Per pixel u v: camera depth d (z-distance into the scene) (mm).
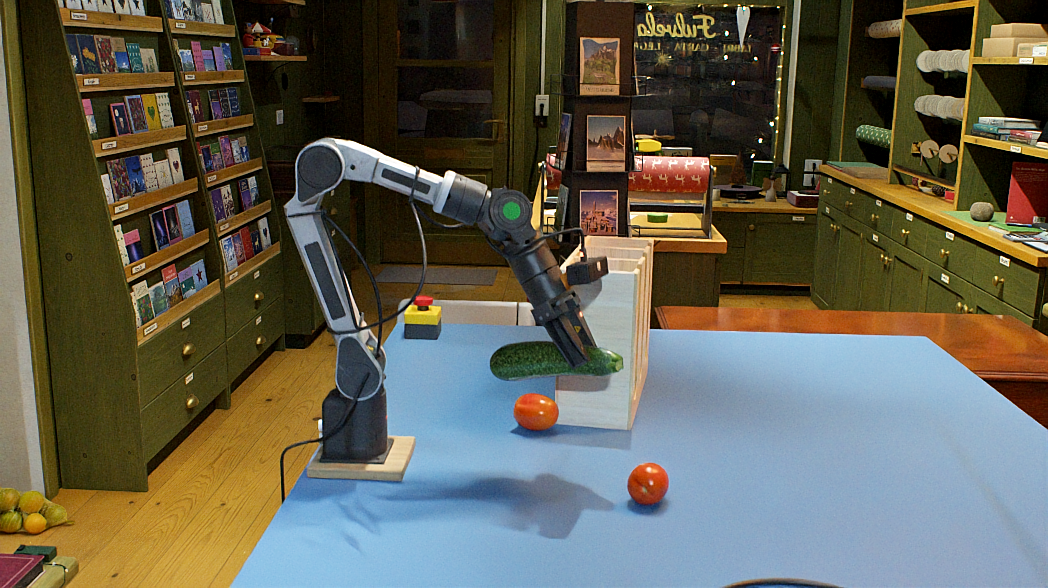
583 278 1278
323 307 1347
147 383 3376
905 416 1654
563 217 2772
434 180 1323
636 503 1309
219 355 4087
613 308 1533
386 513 1266
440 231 7224
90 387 3318
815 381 1830
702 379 1830
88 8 3327
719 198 6561
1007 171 3967
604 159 2691
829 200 5576
